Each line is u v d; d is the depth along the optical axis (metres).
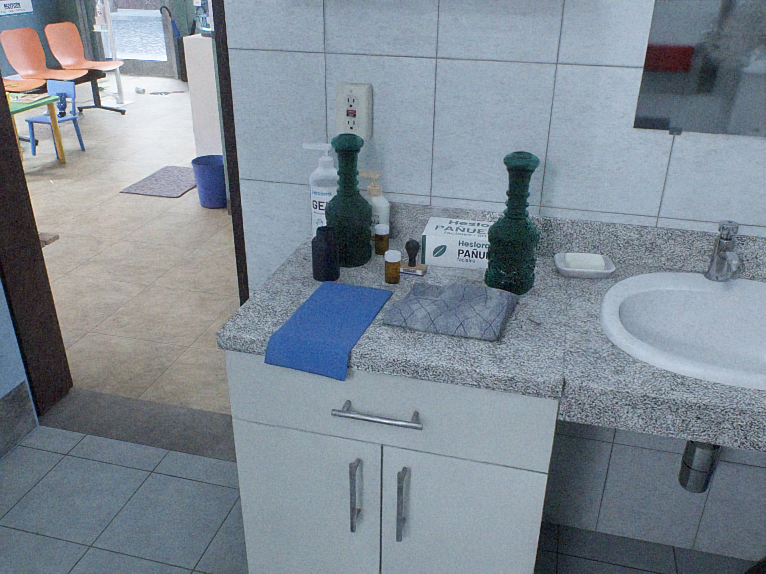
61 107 5.195
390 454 1.307
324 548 1.465
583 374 1.145
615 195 1.507
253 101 1.624
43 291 2.297
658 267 1.533
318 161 1.648
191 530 1.910
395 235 1.659
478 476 1.276
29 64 5.935
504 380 1.147
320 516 1.426
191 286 3.274
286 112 1.615
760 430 1.069
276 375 1.294
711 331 1.425
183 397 2.471
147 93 7.505
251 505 1.465
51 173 4.863
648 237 1.507
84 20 8.386
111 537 1.885
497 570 1.367
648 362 1.176
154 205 4.287
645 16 1.343
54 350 2.385
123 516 1.955
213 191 4.177
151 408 2.411
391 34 1.479
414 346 1.220
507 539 1.325
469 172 1.567
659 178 1.468
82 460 2.165
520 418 1.198
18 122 6.236
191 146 5.550
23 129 6.003
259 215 1.753
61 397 2.450
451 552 1.377
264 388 1.315
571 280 1.469
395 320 1.277
